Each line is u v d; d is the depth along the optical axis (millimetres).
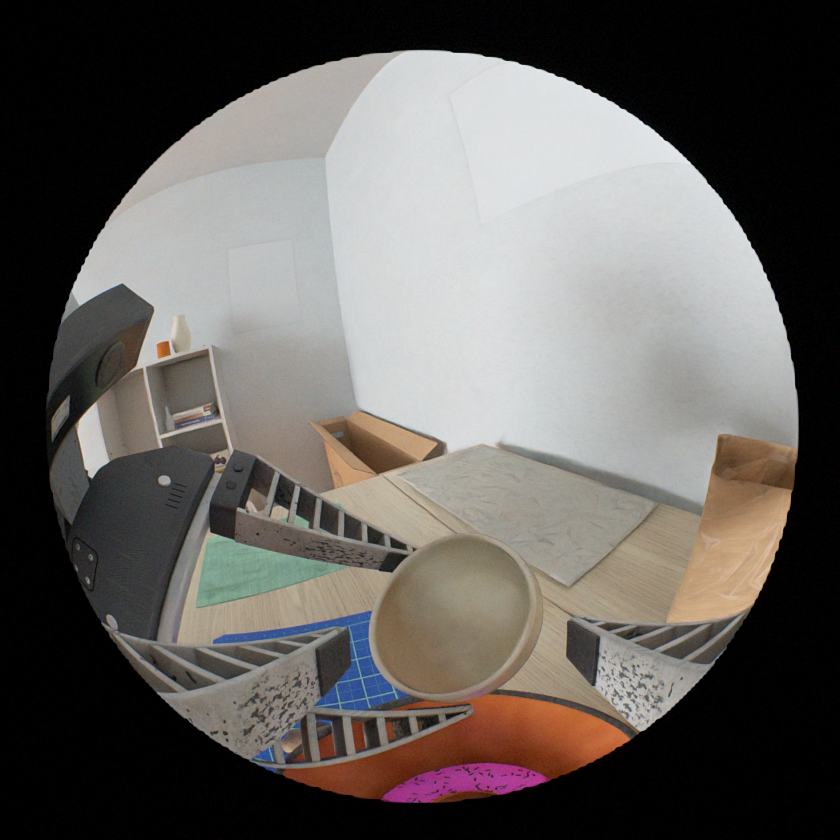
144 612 57
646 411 482
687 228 301
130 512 81
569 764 89
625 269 441
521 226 611
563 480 561
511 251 664
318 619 323
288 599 358
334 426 1962
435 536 471
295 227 1739
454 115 623
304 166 1647
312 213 1765
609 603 274
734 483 106
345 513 145
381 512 566
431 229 909
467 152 653
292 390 1934
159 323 1457
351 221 1493
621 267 446
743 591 92
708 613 115
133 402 1428
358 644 283
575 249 517
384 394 1608
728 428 339
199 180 1320
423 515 536
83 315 53
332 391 2054
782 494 73
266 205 1613
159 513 89
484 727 143
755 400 282
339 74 746
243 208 1546
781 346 198
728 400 332
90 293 1083
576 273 535
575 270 535
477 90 502
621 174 358
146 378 1235
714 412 360
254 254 1660
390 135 934
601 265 481
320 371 1997
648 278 408
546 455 738
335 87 887
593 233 469
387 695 218
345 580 392
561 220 518
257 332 1772
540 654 239
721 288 291
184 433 1626
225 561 439
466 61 427
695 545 130
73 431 59
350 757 54
